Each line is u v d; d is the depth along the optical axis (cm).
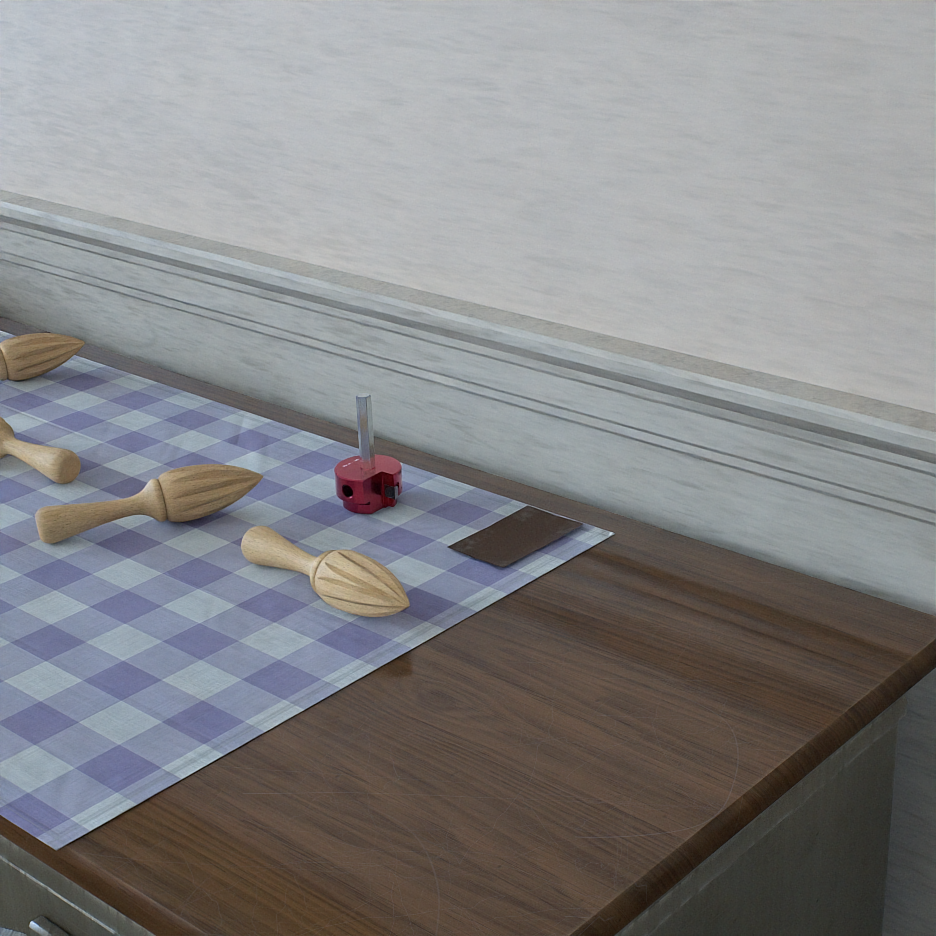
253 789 88.4
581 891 79.8
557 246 117.4
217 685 98.2
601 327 117.1
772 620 103.5
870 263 101.3
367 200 128.7
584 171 113.7
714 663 98.9
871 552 108.0
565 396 119.5
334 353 135.6
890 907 116.4
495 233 120.9
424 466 127.2
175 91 139.8
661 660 99.4
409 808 86.4
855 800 105.3
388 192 126.9
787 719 93.1
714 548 112.8
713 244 108.6
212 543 115.8
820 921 105.7
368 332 131.3
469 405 128.4
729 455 111.8
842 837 105.2
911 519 105.2
